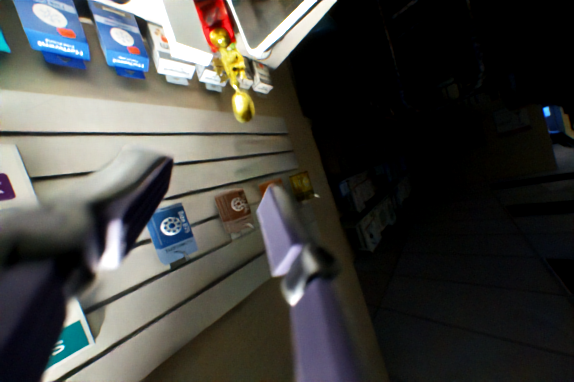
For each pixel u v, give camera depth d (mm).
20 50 302
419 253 2486
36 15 280
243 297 469
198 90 512
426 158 5327
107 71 377
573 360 1018
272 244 62
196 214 427
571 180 3140
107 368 290
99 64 370
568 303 1306
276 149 662
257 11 349
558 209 2448
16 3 268
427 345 1331
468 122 4563
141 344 322
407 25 2016
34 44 294
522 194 3232
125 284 322
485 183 4454
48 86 316
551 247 1855
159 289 354
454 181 5039
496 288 1604
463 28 2438
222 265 447
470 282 1753
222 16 389
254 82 623
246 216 450
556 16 1646
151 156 53
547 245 1898
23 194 262
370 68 2695
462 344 1266
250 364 469
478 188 4284
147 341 328
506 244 2110
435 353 1265
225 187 492
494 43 2129
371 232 2595
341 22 1681
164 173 54
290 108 805
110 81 378
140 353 319
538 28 1872
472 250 2198
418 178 5586
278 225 60
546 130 3838
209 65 481
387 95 4173
